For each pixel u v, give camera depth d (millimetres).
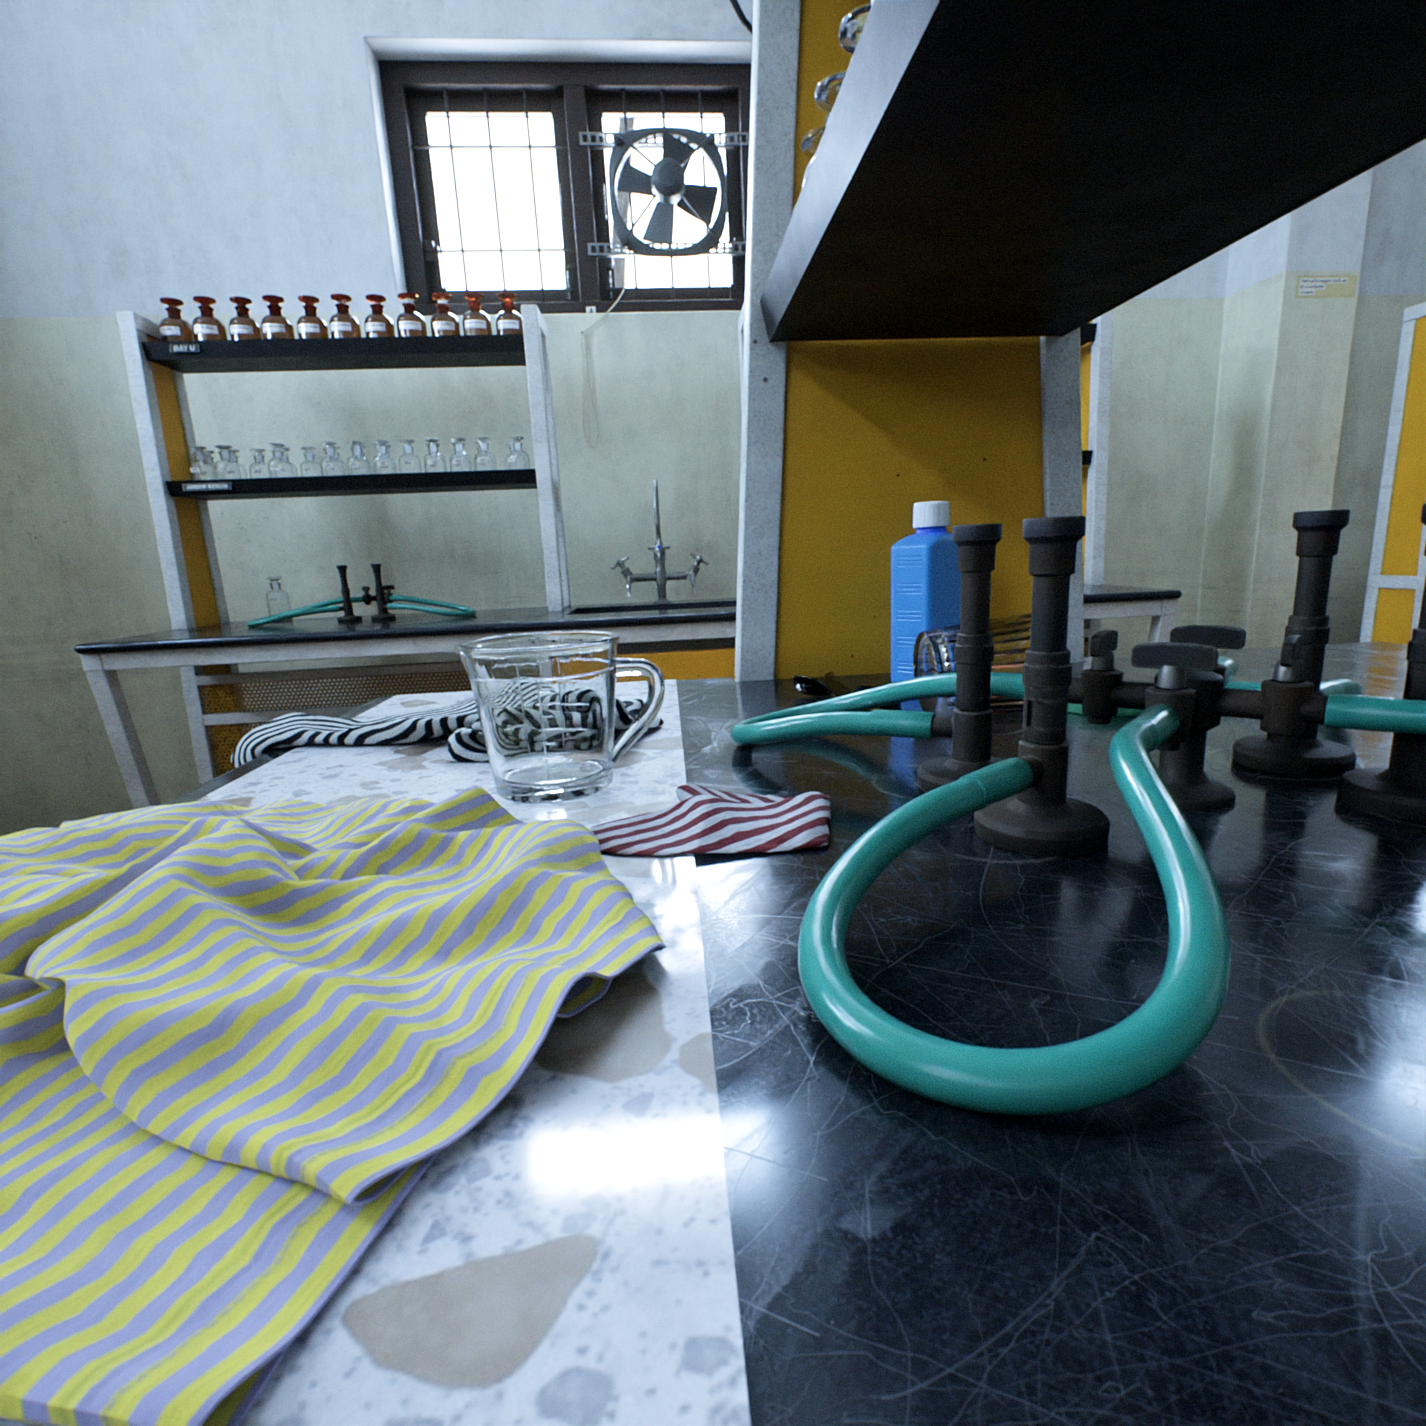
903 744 542
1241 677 736
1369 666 766
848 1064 210
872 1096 197
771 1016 233
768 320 737
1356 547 2794
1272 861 326
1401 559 2416
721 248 2492
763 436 783
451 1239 158
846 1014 209
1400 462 2399
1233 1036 215
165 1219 163
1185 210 492
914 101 358
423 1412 126
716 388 2474
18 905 264
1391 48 333
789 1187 170
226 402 2352
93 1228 160
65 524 2384
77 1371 127
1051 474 818
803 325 710
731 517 2566
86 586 2428
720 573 2603
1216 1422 122
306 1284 147
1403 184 2534
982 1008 232
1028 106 366
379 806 401
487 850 339
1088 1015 227
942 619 719
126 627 2466
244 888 274
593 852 329
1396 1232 153
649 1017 230
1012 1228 158
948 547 711
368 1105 189
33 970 228
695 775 488
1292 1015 223
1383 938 262
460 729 568
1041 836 340
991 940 272
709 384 2470
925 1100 195
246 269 2281
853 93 394
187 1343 134
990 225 502
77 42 2125
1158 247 553
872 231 504
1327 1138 178
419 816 353
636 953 247
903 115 369
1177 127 391
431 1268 151
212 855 279
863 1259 152
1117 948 263
